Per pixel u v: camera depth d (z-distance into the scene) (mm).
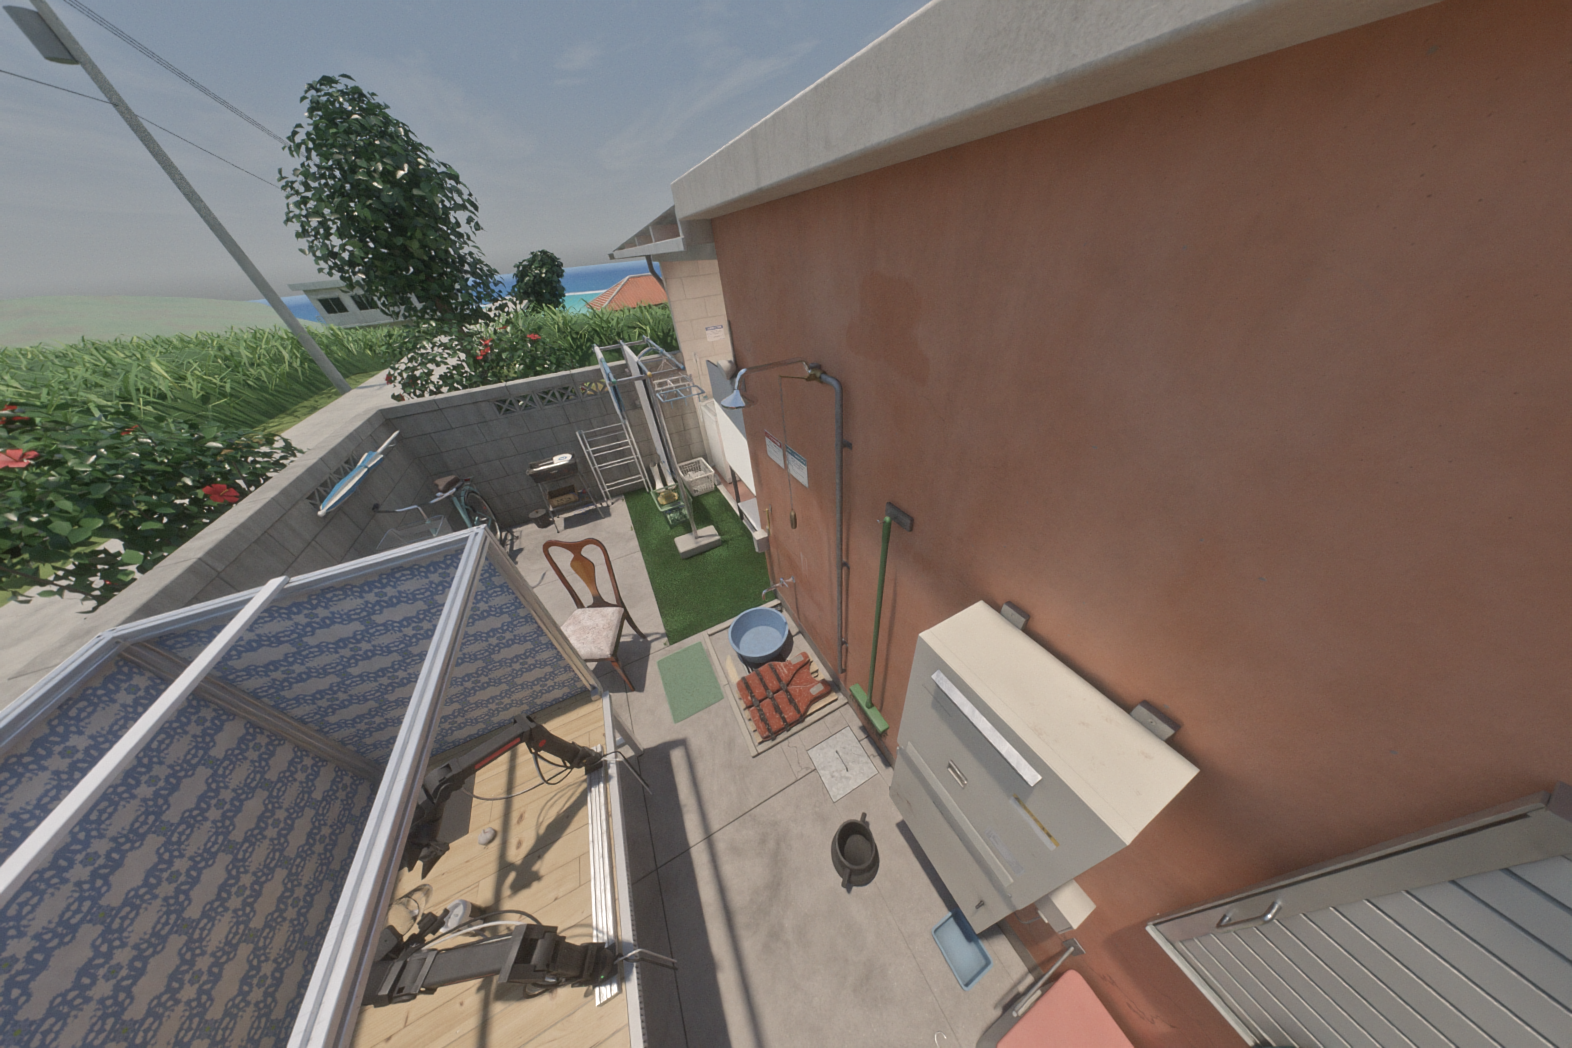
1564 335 317
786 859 1844
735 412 2889
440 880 1332
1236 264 456
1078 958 1201
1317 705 524
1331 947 572
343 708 1394
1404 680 451
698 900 1753
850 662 2147
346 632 1266
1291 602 512
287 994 1103
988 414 824
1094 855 666
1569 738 374
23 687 1159
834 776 2115
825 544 1884
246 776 1187
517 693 1702
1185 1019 909
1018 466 803
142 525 1968
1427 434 385
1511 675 389
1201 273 483
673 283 3949
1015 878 923
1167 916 804
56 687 880
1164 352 540
